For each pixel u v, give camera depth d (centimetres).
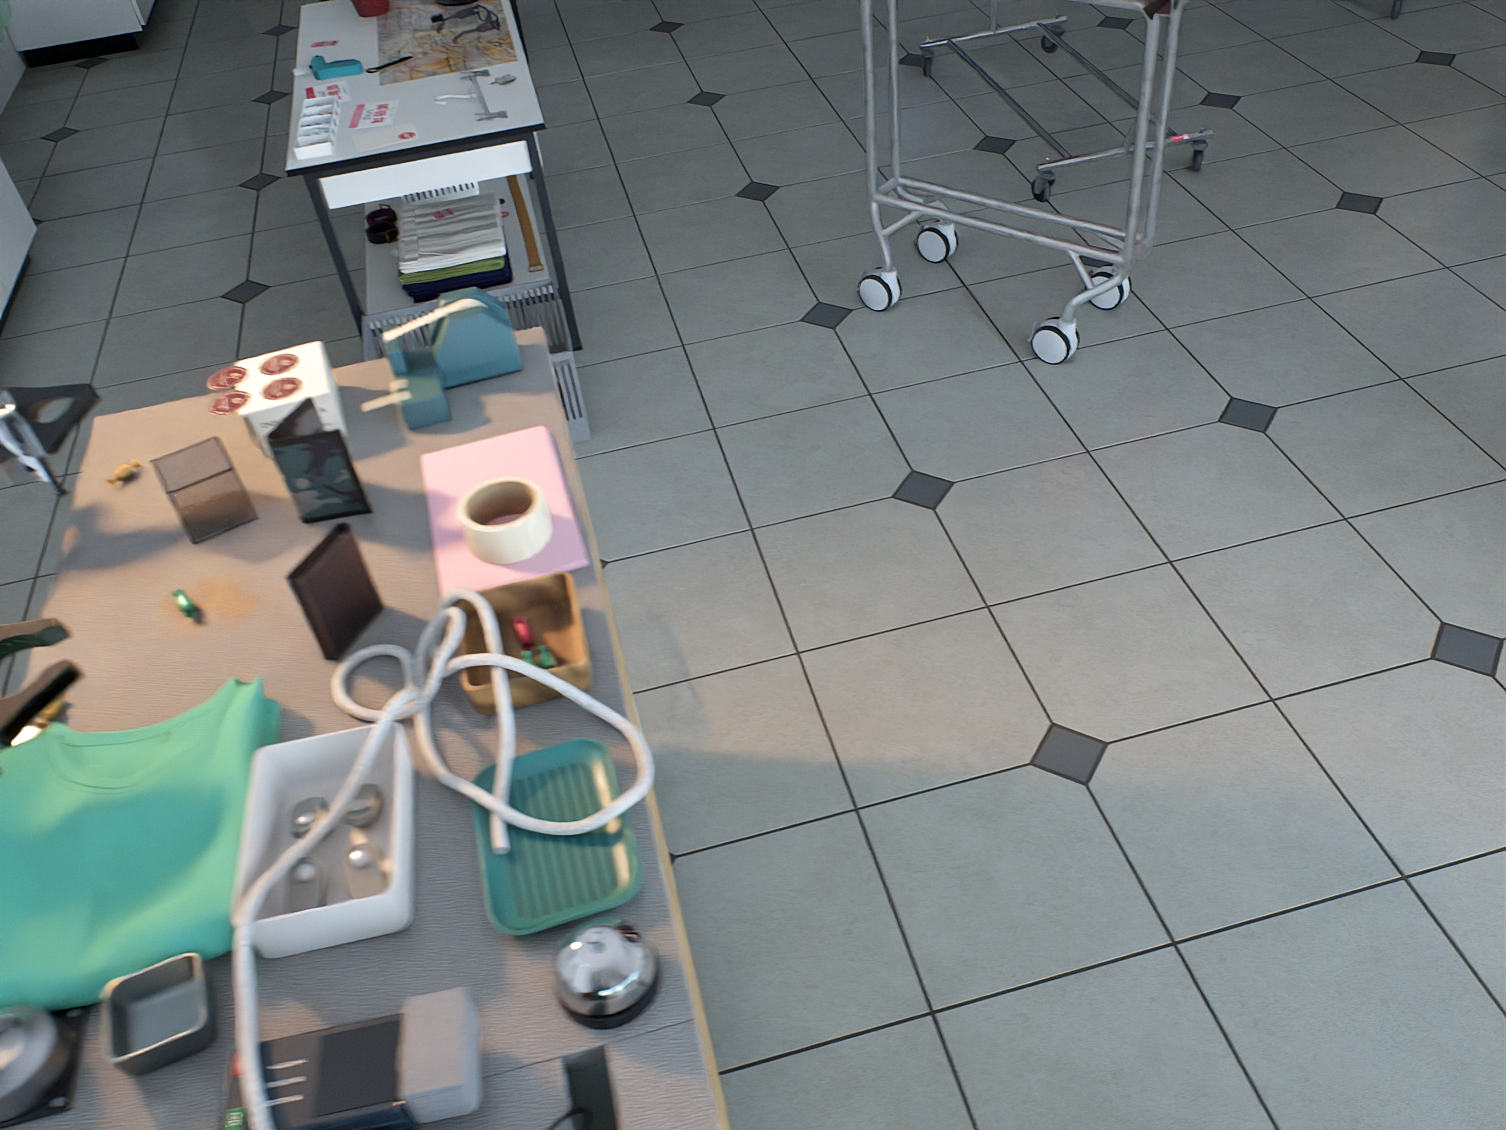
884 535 276.7
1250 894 204.6
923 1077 186.9
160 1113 95.9
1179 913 203.1
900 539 275.3
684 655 255.0
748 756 234.4
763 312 349.6
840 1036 192.8
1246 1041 186.8
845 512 283.6
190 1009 101.8
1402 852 207.9
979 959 200.2
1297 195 372.4
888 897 210.0
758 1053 191.8
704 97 463.8
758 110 451.0
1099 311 335.5
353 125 307.0
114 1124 95.5
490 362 165.4
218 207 429.7
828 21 510.1
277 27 562.8
